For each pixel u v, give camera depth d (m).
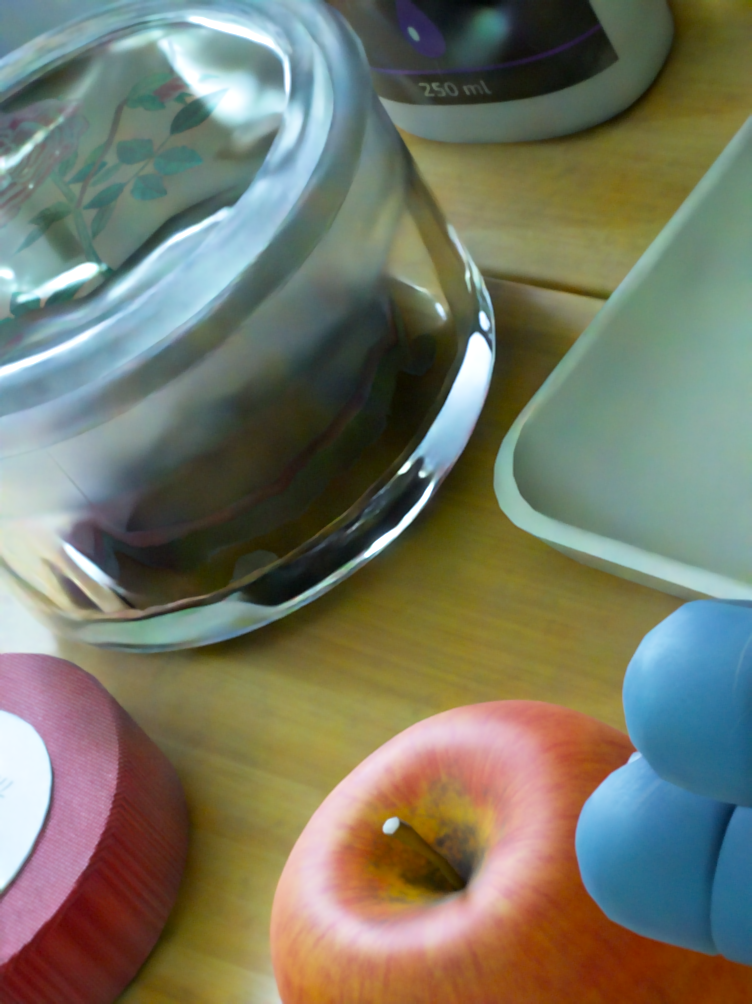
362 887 0.328
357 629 0.439
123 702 0.455
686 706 0.172
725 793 0.174
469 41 0.484
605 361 0.436
